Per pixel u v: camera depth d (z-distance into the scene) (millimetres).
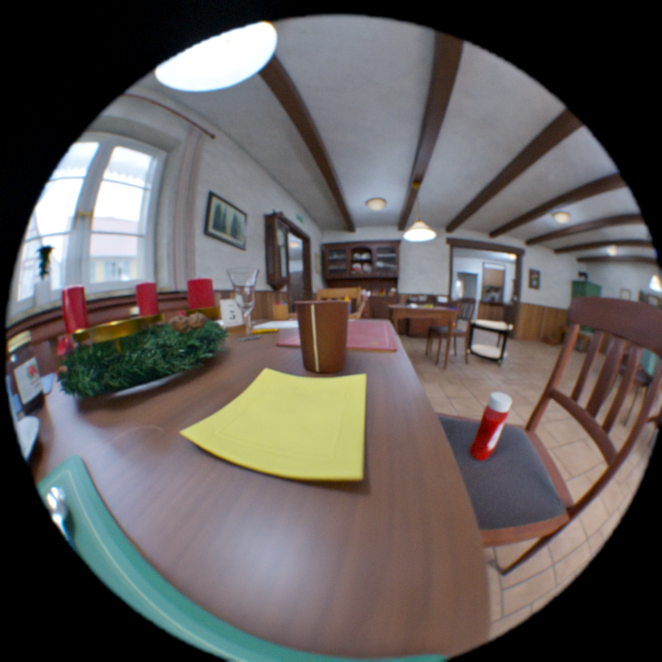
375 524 59
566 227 1460
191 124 537
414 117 802
